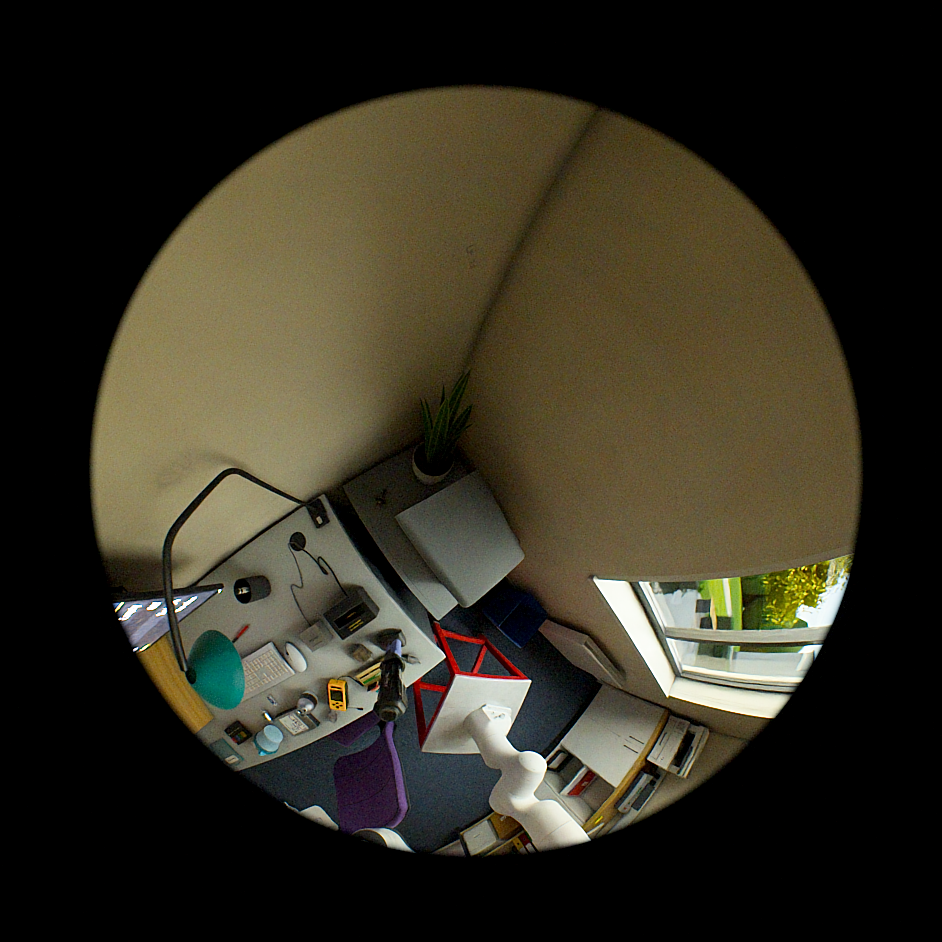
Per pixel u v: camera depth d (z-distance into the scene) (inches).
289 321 5.68
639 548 15.08
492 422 23.45
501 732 12.73
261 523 15.43
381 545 23.22
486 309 14.50
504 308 13.65
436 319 12.63
